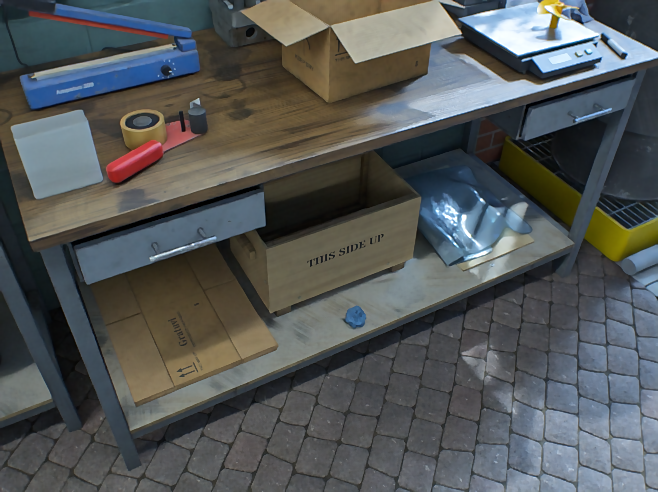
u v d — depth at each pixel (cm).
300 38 136.8
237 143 138.2
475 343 213.4
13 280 144.1
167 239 130.9
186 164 132.0
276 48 172.9
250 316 193.4
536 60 162.2
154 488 173.2
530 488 175.3
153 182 127.3
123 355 181.4
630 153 235.1
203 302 197.2
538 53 164.9
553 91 161.5
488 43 170.6
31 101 144.4
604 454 183.3
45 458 179.1
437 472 178.6
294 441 185.1
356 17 168.4
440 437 187.0
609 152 198.9
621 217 243.6
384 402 196.0
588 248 249.7
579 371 205.5
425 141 261.7
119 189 125.4
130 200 122.9
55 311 220.1
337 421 190.3
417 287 207.1
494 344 213.2
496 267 214.8
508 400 196.8
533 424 190.6
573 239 225.1
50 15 138.3
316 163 136.8
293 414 191.8
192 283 203.1
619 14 213.1
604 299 230.0
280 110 148.7
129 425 167.4
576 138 248.8
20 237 197.0
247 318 192.8
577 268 241.7
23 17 159.1
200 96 152.9
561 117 172.0
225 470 177.8
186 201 125.9
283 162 133.2
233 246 207.3
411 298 203.5
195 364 179.7
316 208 219.5
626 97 181.7
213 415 190.9
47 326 196.2
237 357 181.8
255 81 158.9
